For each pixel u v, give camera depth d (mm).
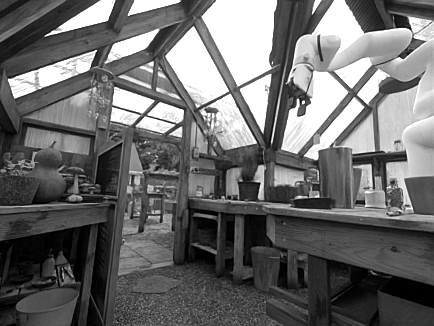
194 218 2605
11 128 1528
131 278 1997
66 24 1267
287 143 2703
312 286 476
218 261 2115
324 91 2344
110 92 2162
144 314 1411
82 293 1154
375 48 746
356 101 2727
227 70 2225
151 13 1701
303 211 494
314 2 1595
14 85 1546
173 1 1849
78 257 1930
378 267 387
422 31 1943
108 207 1236
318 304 462
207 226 2931
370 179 2752
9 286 1256
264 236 2351
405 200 2461
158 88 2591
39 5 957
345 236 435
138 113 3901
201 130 2971
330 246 454
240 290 1844
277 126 2212
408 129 724
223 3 1876
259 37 1867
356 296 584
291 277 1923
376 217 386
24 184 775
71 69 1892
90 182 1592
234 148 3022
